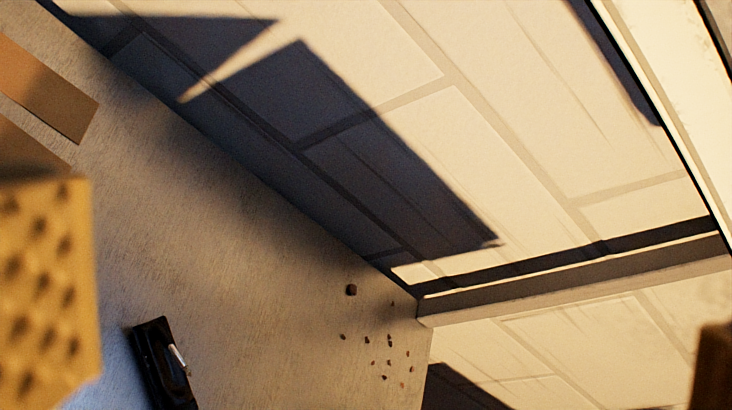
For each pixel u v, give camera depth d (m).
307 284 0.734
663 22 0.181
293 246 0.732
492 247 0.785
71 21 0.601
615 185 0.650
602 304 0.845
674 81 0.198
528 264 0.800
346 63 0.588
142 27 0.595
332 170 0.721
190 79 0.643
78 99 0.567
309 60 0.593
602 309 0.855
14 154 0.508
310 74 0.608
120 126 0.597
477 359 1.064
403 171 0.699
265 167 0.741
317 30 0.562
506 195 0.699
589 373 1.032
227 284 0.651
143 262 0.584
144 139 0.615
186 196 0.638
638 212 0.677
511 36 0.525
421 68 0.576
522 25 0.514
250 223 0.693
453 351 1.055
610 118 0.576
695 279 0.758
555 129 0.603
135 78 0.656
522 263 0.801
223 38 0.589
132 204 0.589
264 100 0.649
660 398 1.072
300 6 0.543
